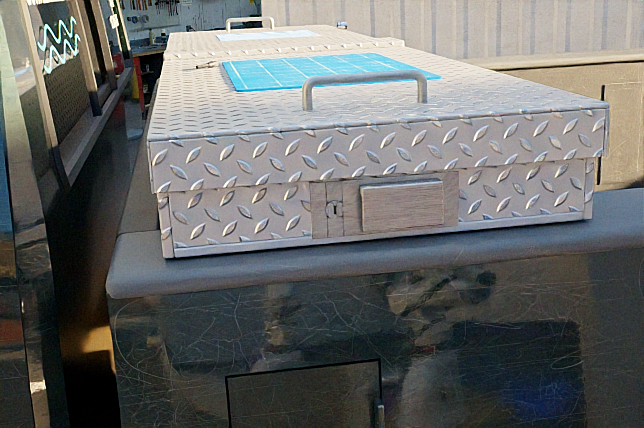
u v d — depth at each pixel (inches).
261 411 36.19
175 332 35.09
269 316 35.63
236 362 35.62
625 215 39.38
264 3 217.25
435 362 37.04
